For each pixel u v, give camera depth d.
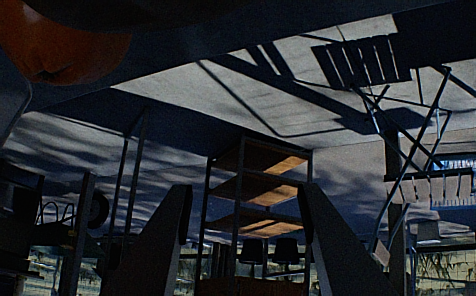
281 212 4.017
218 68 1.816
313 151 2.587
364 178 2.972
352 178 2.990
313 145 2.500
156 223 0.154
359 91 1.808
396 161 2.140
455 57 1.572
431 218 3.911
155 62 0.232
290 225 2.385
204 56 0.223
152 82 1.962
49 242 3.627
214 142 2.571
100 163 3.098
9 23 0.137
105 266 2.287
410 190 1.704
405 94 1.877
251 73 1.834
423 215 3.821
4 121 0.213
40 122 2.478
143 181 3.431
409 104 1.956
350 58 1.665
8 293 3.045
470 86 1.750
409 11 1.368
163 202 0.167
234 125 2.331
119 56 0.166
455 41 1.481
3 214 3.466
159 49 0.220
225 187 2.539
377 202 3.507
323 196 0.170
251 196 2.677
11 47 0.142
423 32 1.460
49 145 2.833
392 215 2.048
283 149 2.481
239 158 2.337
